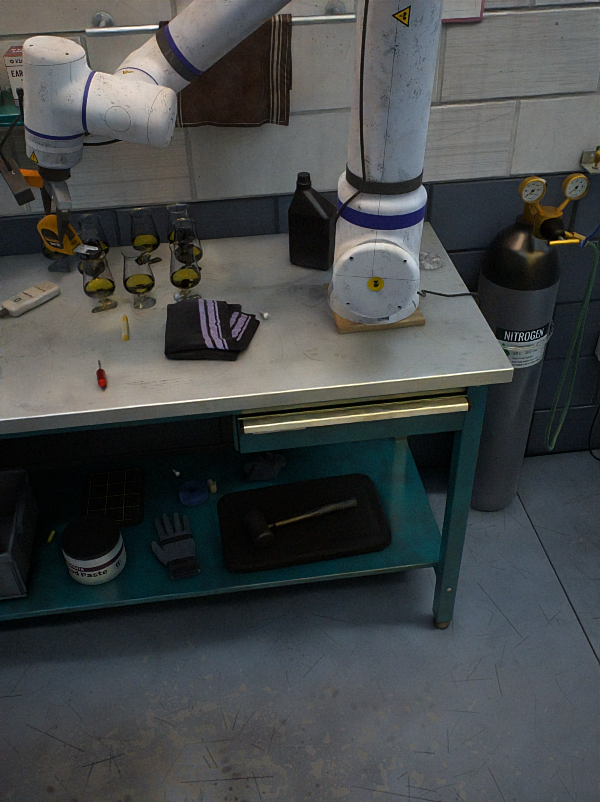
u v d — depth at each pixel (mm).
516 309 2045
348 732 1950
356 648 2133
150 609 2245
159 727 1969
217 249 1999
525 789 1834
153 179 1932
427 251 1970
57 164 1387
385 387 1572
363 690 2037
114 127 1334
